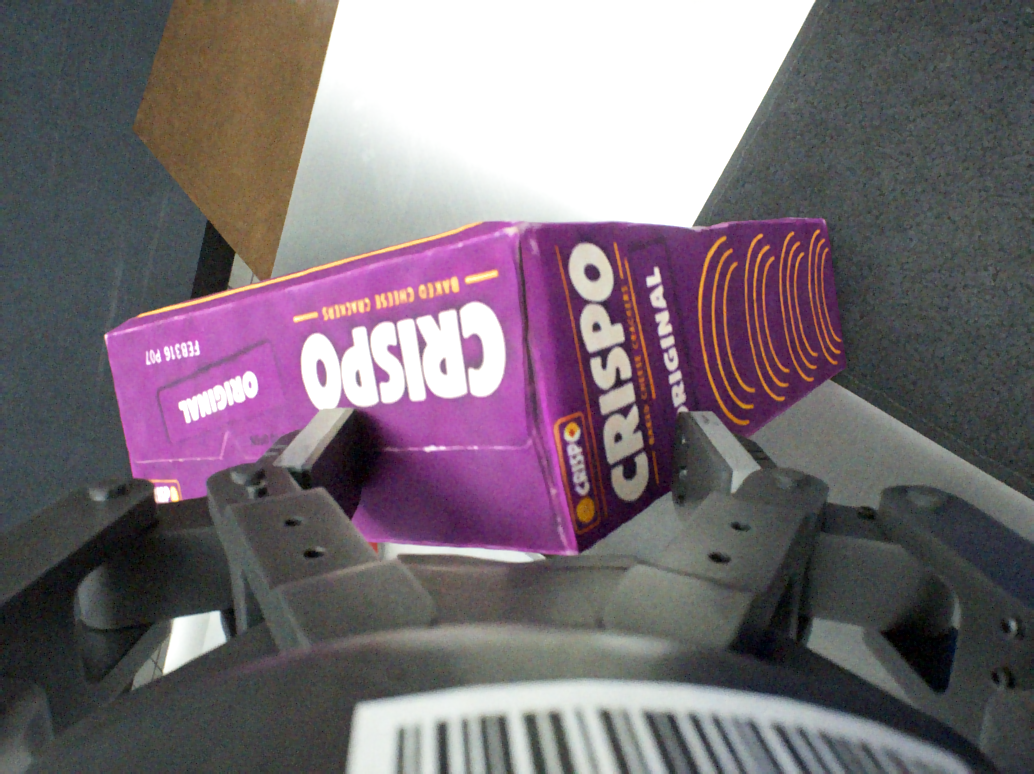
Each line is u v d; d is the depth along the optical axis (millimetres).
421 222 429
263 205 1186
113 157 1612
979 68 269
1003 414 272
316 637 62
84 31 1464
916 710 68
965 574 91
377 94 441
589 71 360
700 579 72
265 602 77
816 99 300
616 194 357
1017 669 83
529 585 87
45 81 1453
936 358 283
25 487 1816
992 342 272
